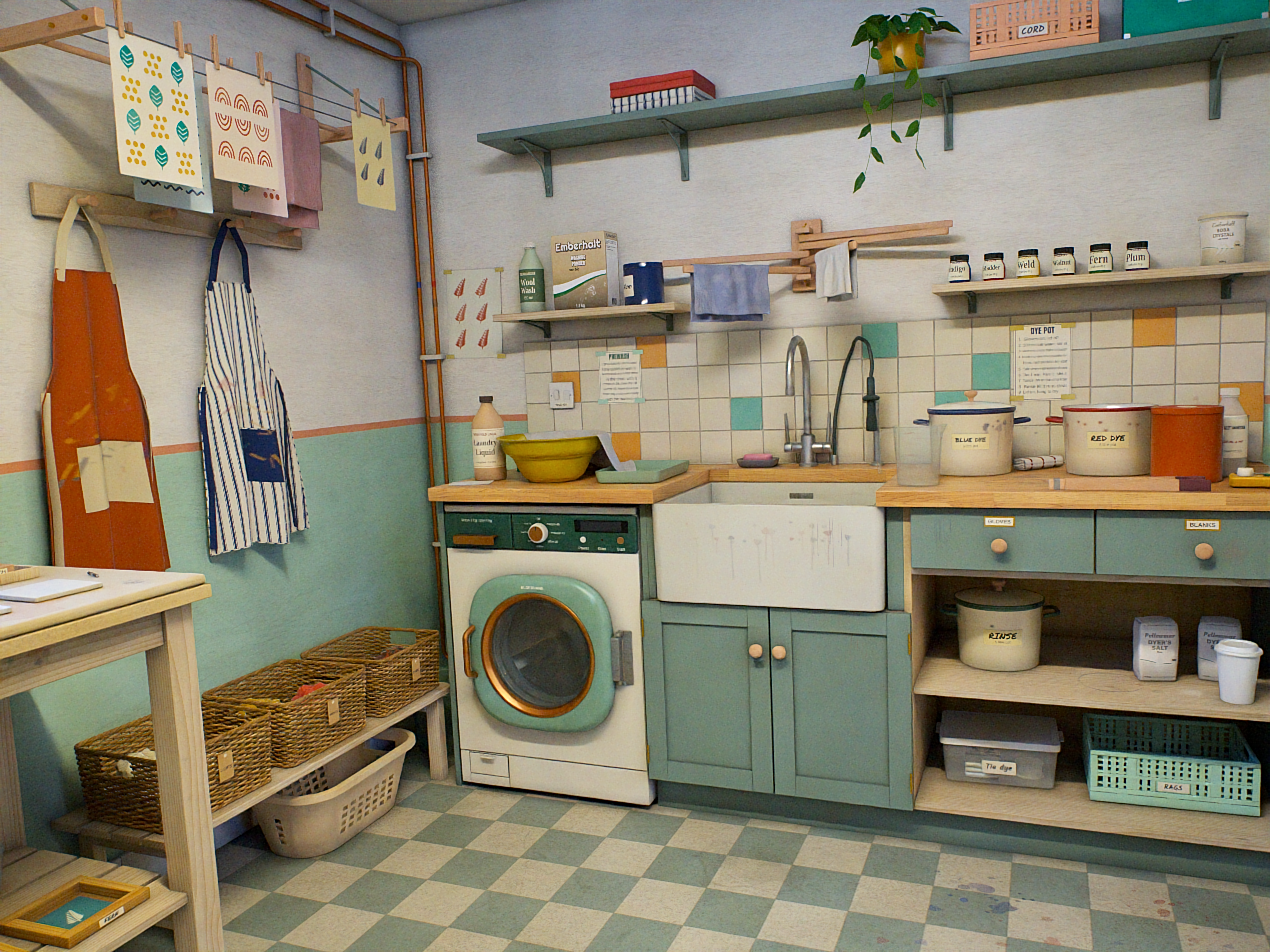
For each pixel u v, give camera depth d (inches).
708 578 101.24
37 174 86.07
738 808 106.37
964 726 103.92
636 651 106.57
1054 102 106.00
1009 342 110.15
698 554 101.29
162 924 74.13
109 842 87.28
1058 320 108.03
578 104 125.96
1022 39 98.63
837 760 99.47
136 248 95.44
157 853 85.20
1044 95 106.27
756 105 110.17
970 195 110.18
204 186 91.13
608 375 128.39
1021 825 95.60
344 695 102.73
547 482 111.89
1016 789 99.43
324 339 120.29
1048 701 92.18
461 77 131.59
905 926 84.68
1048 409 109.50
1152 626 94.53
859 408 117.09
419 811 111.16
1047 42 97.88
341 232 123.15
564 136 120.86
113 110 93.06
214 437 102.39
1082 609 110.50
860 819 101.49
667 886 92.86
